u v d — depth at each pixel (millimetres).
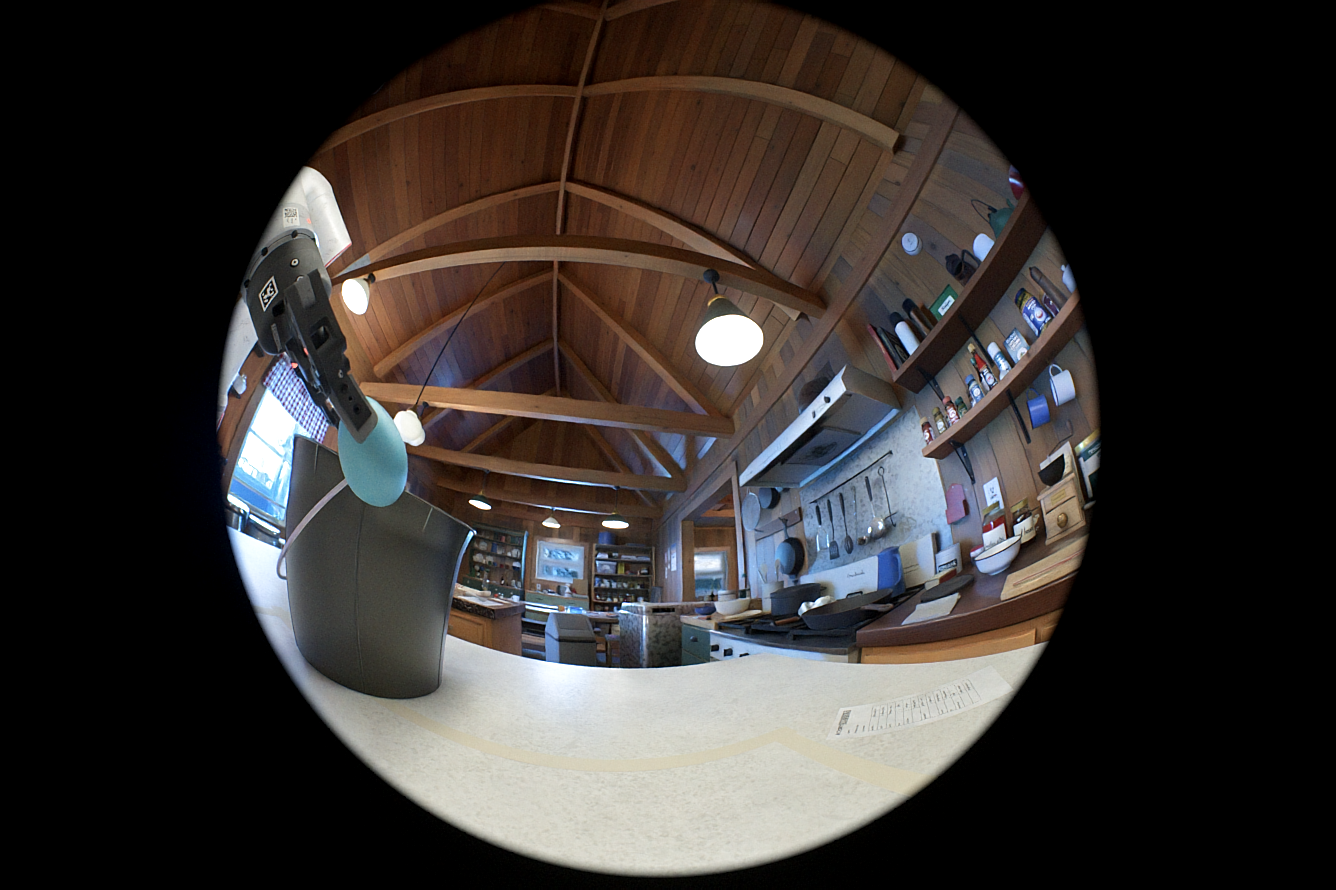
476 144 1258
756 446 2355
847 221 1098
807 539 1522
